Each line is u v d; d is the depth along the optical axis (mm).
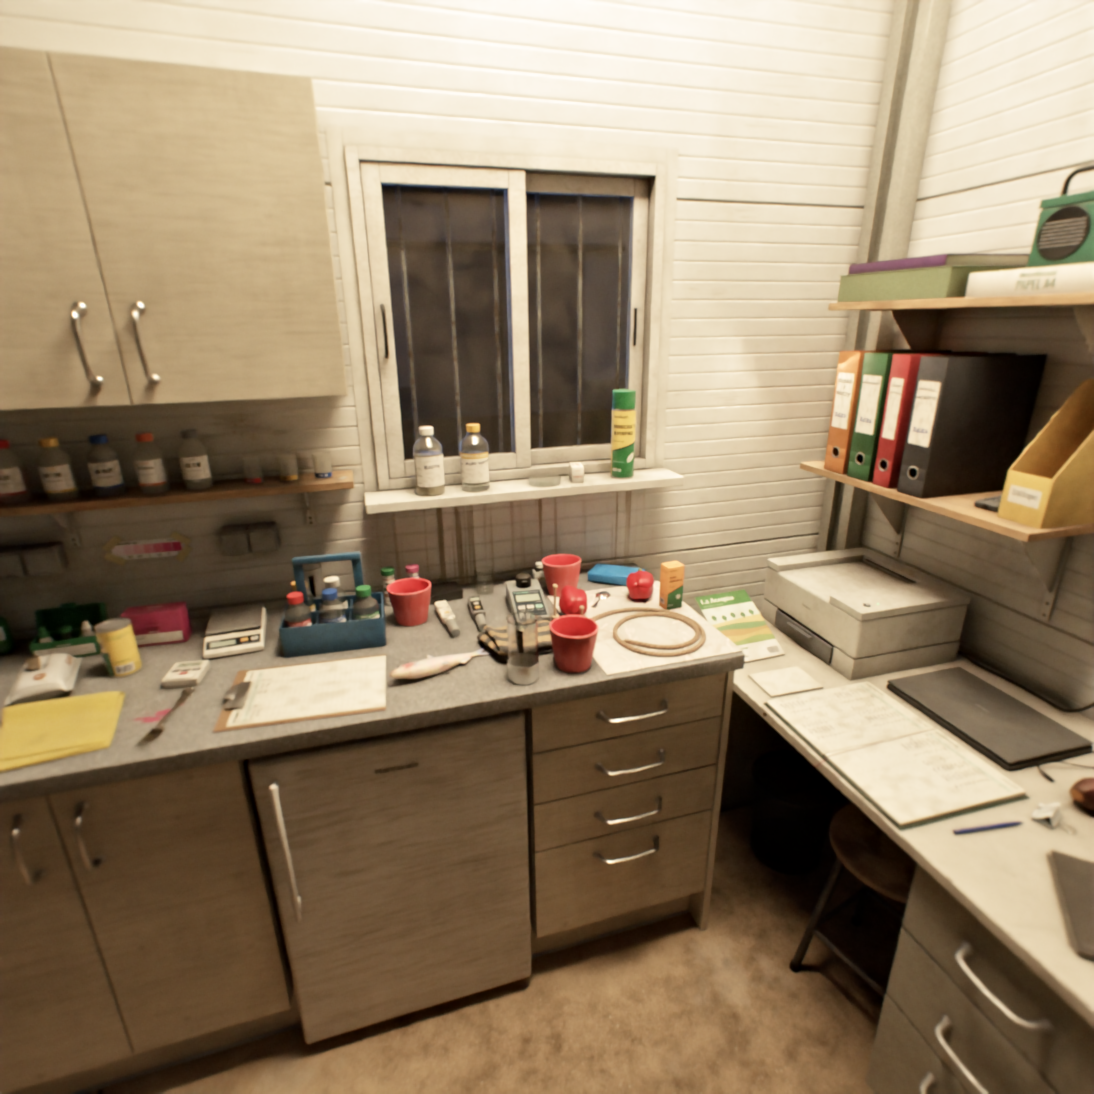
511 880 1508
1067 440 1341
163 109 1097
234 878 1311
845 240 1869
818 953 1735
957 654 1751
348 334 1567
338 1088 1448
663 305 1773
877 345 1867
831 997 1624
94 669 1436
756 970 1692
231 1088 1453
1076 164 1380
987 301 1316
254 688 1347
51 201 1094
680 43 1570
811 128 1732
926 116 1680
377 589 1806
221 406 1540
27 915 1208
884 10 1687
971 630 1738
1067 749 1330
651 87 1583
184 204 1147
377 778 1310
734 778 2199
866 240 1855
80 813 1151
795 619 1929
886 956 1725
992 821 1174
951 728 1418
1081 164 1374
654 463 1925
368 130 1441
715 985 1655
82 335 1167
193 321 1209
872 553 1960
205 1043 1508
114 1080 1464
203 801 1235
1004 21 1489
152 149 1109
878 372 1576
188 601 1666
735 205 1741
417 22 1404
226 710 1273
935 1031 1110
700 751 1573
